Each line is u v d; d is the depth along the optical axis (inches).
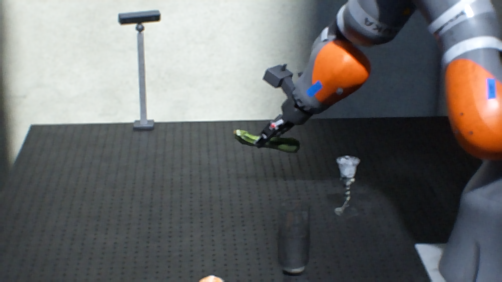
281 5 138.32
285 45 140.35
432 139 119.01
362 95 143.66
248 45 140.02
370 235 94.97
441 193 104.21
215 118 143.49
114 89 141.04
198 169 110.11
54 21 137.13
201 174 108.79
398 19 89.63
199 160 112.58
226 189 105.02
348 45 94.78
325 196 103.41
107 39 138.47
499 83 79.32
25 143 117.40
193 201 102.15
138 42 118.89
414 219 98.30
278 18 138.94
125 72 140.28
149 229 96.05
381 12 89.01
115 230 95.82
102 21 137.55
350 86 94.96
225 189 105.02
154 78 140.85
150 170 109.81
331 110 144.16
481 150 79.55
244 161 112.34
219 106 142.89
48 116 141.83
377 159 113.01
